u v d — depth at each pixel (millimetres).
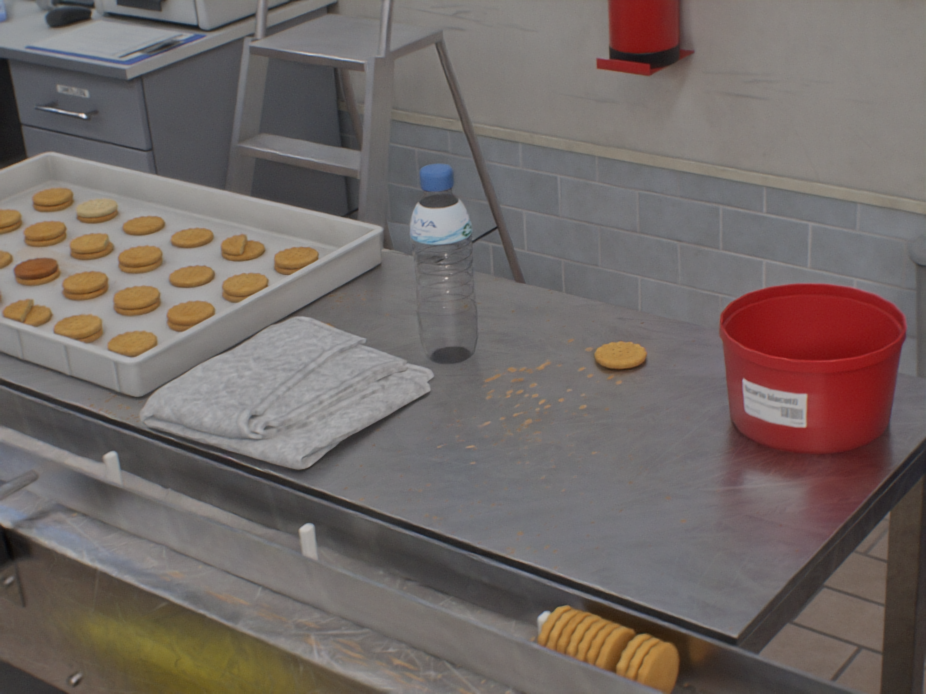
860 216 3229
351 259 1935
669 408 1614
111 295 1944
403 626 1292
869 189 3201
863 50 3094
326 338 1746
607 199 3587
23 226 2167
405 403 1652
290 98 3798
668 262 3554
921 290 2823
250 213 2093
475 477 1522
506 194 3756
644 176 3504
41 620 1528
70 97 3565
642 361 1701
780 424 1512
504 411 1632
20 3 3932
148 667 1446
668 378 1670
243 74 3384
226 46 3600
